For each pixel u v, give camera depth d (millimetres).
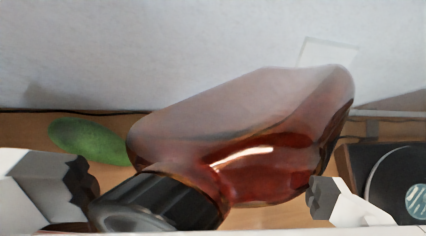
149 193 70
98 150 348
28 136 358
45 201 65
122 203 66
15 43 255
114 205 66
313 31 311
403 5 296
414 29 341
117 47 282
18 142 354
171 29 271
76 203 69
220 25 278
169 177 77
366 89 489
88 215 72
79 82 327
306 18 289
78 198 70
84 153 343
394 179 541
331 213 110
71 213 70
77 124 327
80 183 73
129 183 72
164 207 71
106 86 344
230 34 293
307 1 267
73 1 224
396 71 442
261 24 286
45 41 259
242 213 494
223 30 285
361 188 530
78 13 235
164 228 71
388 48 372
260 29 293
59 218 70
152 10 246
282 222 531
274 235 60
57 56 280
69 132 324
